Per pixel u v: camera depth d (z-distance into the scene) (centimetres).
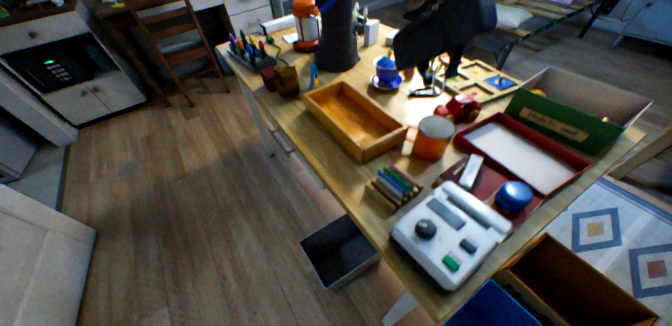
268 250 124.9
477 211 40.1
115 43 212.8
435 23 39.6
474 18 33.5
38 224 110.1
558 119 56.2
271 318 105.1
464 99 61.3
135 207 149.6
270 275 116.8
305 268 117.5
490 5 33.0
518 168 53.7
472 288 39.6
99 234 139.3
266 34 114.9
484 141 59.7
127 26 170.9
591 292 85.9
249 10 203.3
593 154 54.1
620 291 77.3
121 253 130.5
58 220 119.7
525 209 45.3
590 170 52.2
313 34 94.6
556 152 54.6
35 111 172.1
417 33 43.5
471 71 79.5
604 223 119.3
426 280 39.6
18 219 103.7
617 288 77.7
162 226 139.3
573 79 61.1
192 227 137.3
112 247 133.3
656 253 108.6
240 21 204.1
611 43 227.6
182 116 208.2
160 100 227.9
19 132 184.6
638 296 99.0
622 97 55.7
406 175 48.5
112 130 203.5
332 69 86.8
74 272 117.5
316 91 71.2
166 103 216.5
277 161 164.9
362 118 67.9
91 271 125.4
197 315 108.2
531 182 51.1
